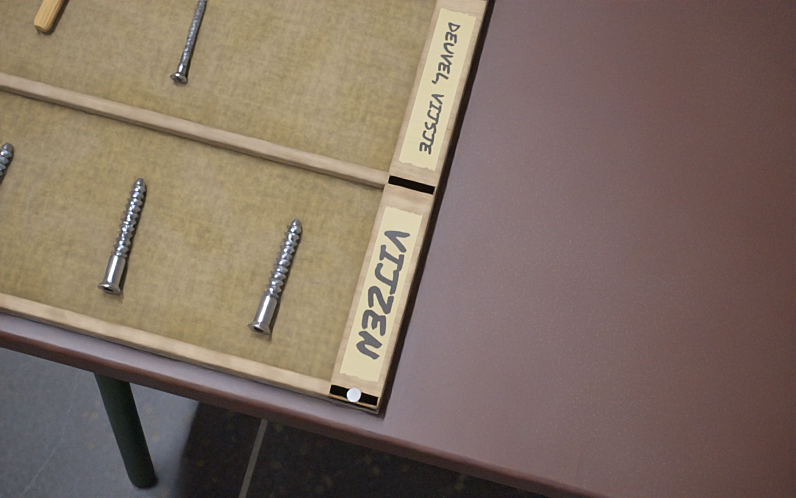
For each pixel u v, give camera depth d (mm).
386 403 611
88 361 618
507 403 612
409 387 613
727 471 604
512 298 625
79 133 640
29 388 1383
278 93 647
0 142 639
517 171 641
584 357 618
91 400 1380
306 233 628
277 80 648
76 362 628
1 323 620
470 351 618
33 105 644
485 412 611
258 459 1365
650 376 616
